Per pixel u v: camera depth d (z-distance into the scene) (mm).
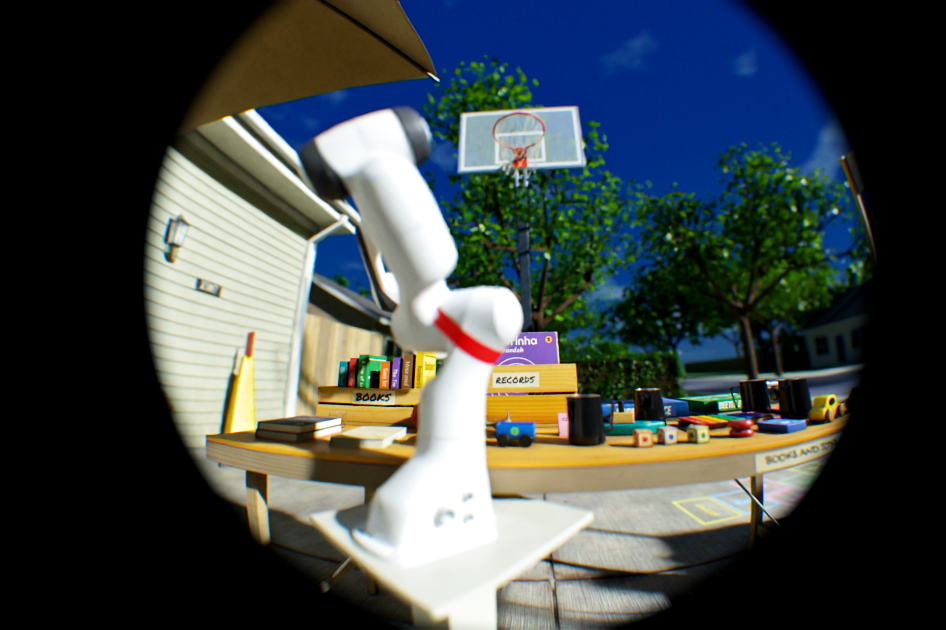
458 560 366
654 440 711
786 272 6568
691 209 6880
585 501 2118
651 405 857
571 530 452
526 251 3854
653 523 1688
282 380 3739
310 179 455
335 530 423
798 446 549
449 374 500
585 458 593
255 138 2855
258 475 642
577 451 653
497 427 733
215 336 2815
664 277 9056
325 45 1210
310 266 4407
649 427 786
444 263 492
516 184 3211
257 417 3254
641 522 1720
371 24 1173
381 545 378
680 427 845
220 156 2859
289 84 1276
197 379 2548
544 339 1222
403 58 1283
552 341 1216
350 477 594
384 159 434
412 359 1097
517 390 1008
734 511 1662
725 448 573
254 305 3363
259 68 1196
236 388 2731
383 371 1088
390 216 438
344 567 913
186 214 2504
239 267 3168
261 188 3475
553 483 572
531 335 1233
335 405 1018
